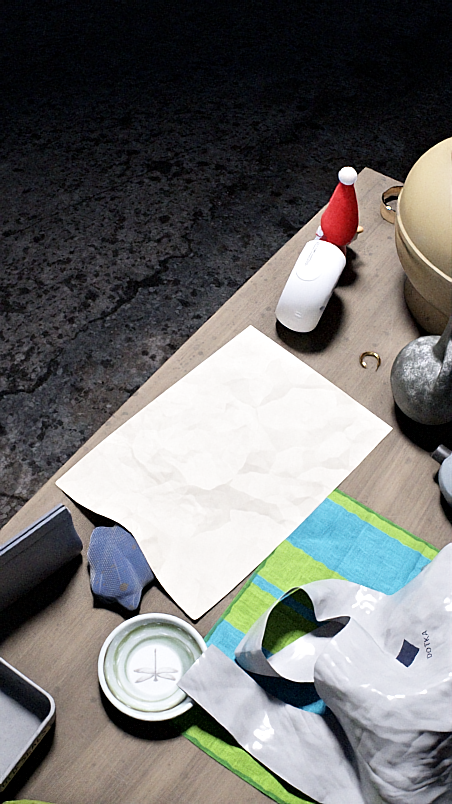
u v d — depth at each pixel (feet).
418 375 2.133
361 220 3.015
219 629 1.872
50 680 1.760
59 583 1.944
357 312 2.655
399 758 1.463
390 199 3.126
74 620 1.875
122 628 1.798
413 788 1.458
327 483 2.176
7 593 1.790
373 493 2.160
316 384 2.424
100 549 1.938
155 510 2.096
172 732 1.685
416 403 2.155
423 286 2.333
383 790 1.468
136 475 2.181
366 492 2.162
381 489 2.170
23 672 1.769
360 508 2.122
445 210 2.125
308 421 2.325
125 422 2.309
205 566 1.994
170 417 2.325
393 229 2.985
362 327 2.606
